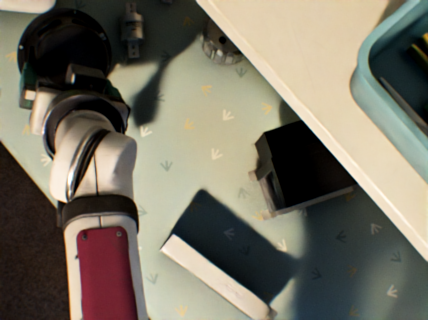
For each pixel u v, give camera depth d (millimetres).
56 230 1587
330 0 439
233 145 776
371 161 424
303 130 626
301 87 428
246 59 793
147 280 744
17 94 766
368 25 438
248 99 786
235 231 760
